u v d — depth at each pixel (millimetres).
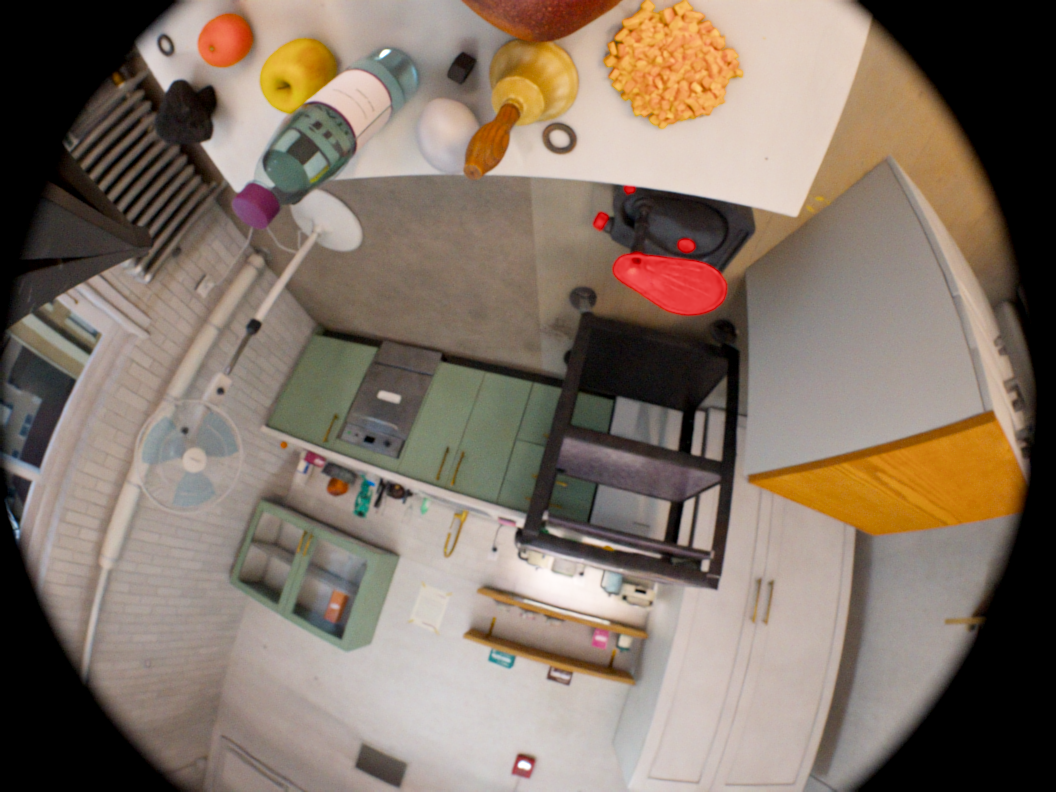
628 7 205
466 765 1886
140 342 1431
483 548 2507
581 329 1489
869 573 1665
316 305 2470
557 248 1444
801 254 954
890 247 640
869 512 842
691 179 328
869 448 596
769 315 1031
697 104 250
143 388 1493
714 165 305
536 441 2183
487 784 1818
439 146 310
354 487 2762
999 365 510
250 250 1985
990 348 486
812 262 901
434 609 2363
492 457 2165
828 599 1609
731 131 269
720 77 223
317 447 2254
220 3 218
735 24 188
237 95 335
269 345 2342
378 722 2034
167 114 290
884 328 629
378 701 2101
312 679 2169
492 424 2250
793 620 1599
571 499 2026
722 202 870
